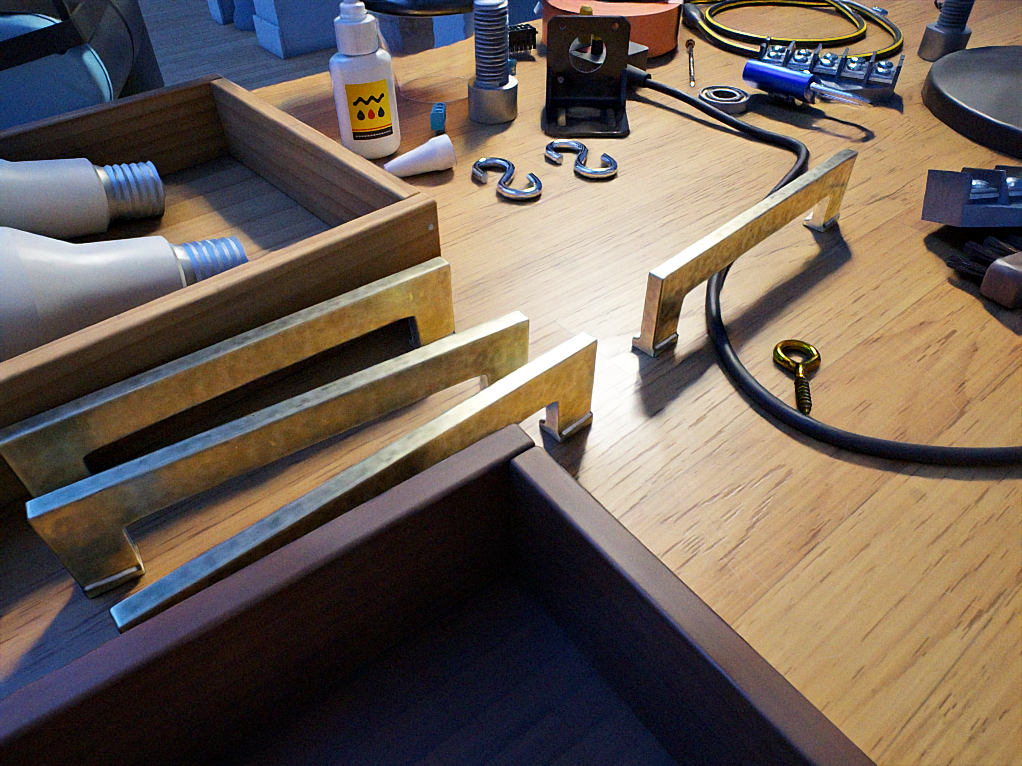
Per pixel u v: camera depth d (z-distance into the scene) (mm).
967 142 398
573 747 154
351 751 154
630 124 419
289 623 142
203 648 130
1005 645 175
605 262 307
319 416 196
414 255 264
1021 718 162
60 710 117
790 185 285
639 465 221
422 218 258
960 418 235
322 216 323
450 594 175
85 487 172
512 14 2123
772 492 212
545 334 270
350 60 349
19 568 195
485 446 160
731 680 120
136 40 557
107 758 130
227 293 219
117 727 127
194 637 127
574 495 149
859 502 209
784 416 231
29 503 168
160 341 212
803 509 208
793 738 112
